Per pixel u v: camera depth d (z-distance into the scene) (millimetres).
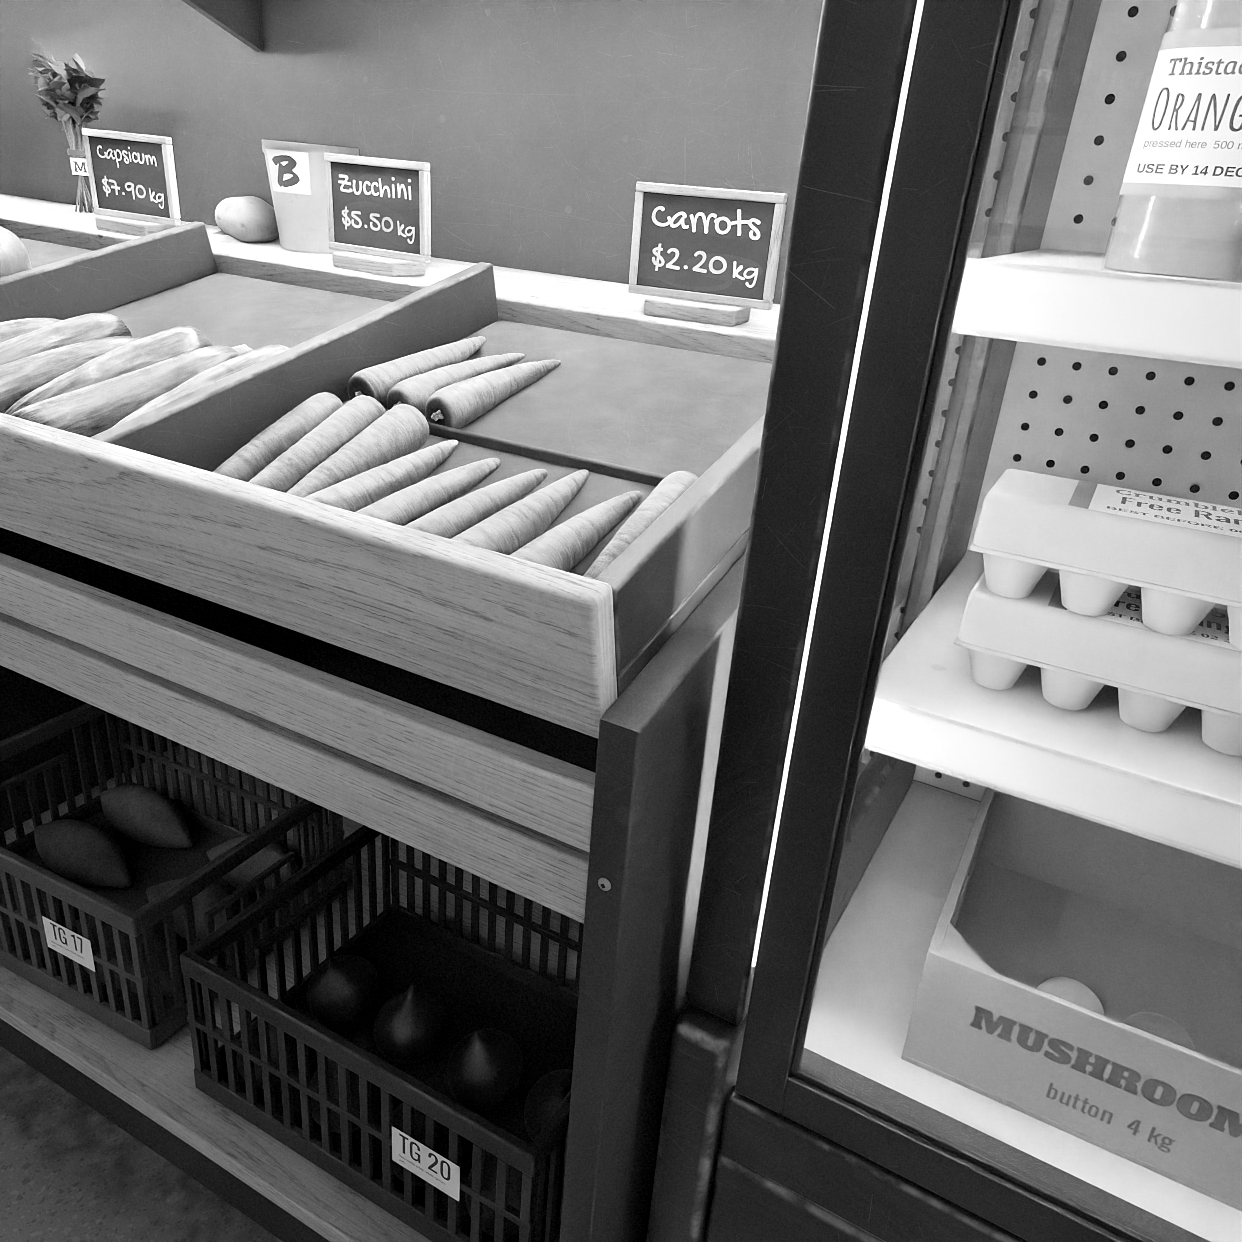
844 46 423
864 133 430
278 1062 944
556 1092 908
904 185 423
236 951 964
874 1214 622
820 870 559
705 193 893
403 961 1133
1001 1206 575
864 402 461
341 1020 1019
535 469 695
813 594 516
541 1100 915
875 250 450
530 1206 767
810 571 509
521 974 1111
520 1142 755
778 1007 607
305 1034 843
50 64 1388
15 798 1227
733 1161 670
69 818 1302
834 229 449
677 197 906
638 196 919
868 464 470
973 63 398
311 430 740
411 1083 796
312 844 1233
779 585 520
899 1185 605
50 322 913
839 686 515
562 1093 907
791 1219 656
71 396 729
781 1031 613
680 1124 664
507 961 1116
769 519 510
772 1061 624
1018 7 388
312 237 1222
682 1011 652
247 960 1102
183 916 1111
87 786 1315
